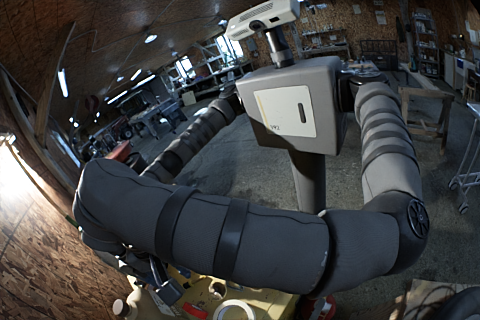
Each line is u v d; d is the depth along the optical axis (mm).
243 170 2323
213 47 6343
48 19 466
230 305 340
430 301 118
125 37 1950
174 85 8226
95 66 2245
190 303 367
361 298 710
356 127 2000
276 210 138
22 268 176
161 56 5163
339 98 338
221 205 131
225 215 123
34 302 138
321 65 316
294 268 100
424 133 1067
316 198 704
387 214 111
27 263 208
